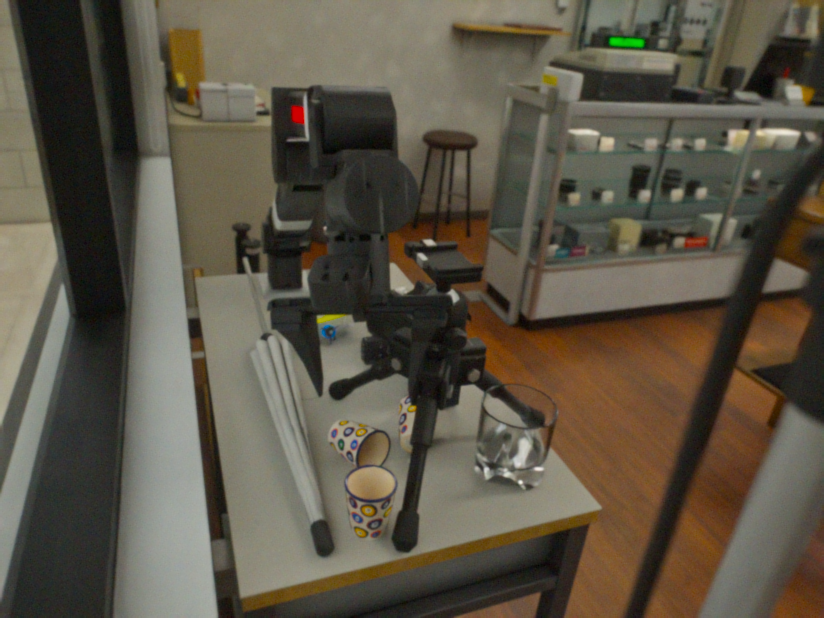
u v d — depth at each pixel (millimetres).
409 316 866
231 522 614
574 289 2514
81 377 696
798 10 3889
